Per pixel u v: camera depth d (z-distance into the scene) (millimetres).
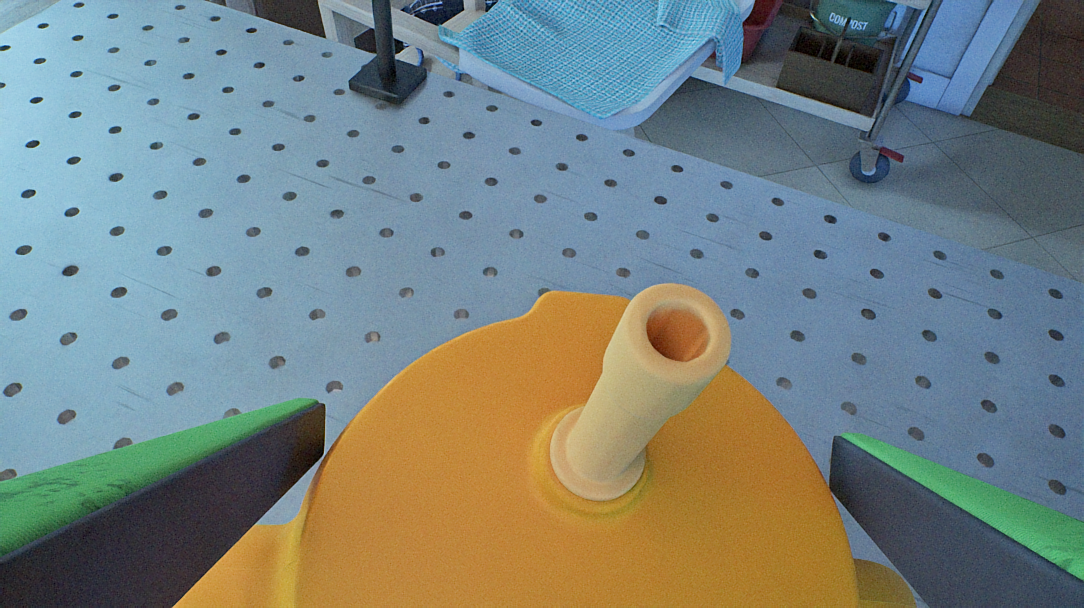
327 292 619
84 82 779
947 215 1997
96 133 729
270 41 848
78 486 66
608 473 90
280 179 703
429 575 93
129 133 732
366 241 659
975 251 700
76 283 609
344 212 680
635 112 940
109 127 736
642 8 1096
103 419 532
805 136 2180
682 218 703
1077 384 607
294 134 746
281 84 797
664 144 2113
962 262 690
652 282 649
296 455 105
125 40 832
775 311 637
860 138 1966
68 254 628
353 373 570
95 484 67
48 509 60
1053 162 2179
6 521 56
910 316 643
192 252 638
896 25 2212
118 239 642
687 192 727
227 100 774
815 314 638
